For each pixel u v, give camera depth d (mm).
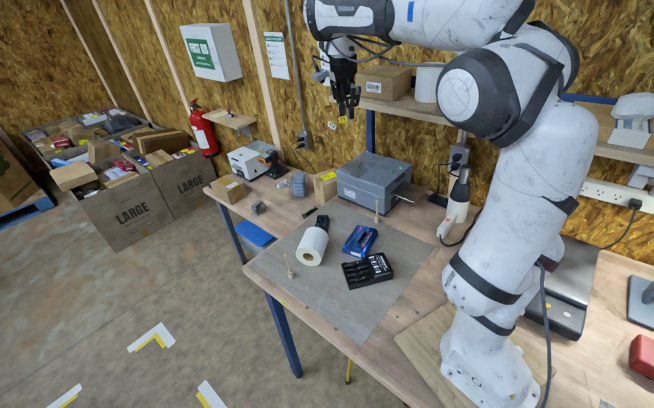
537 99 368
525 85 367
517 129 373
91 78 3971
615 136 651
